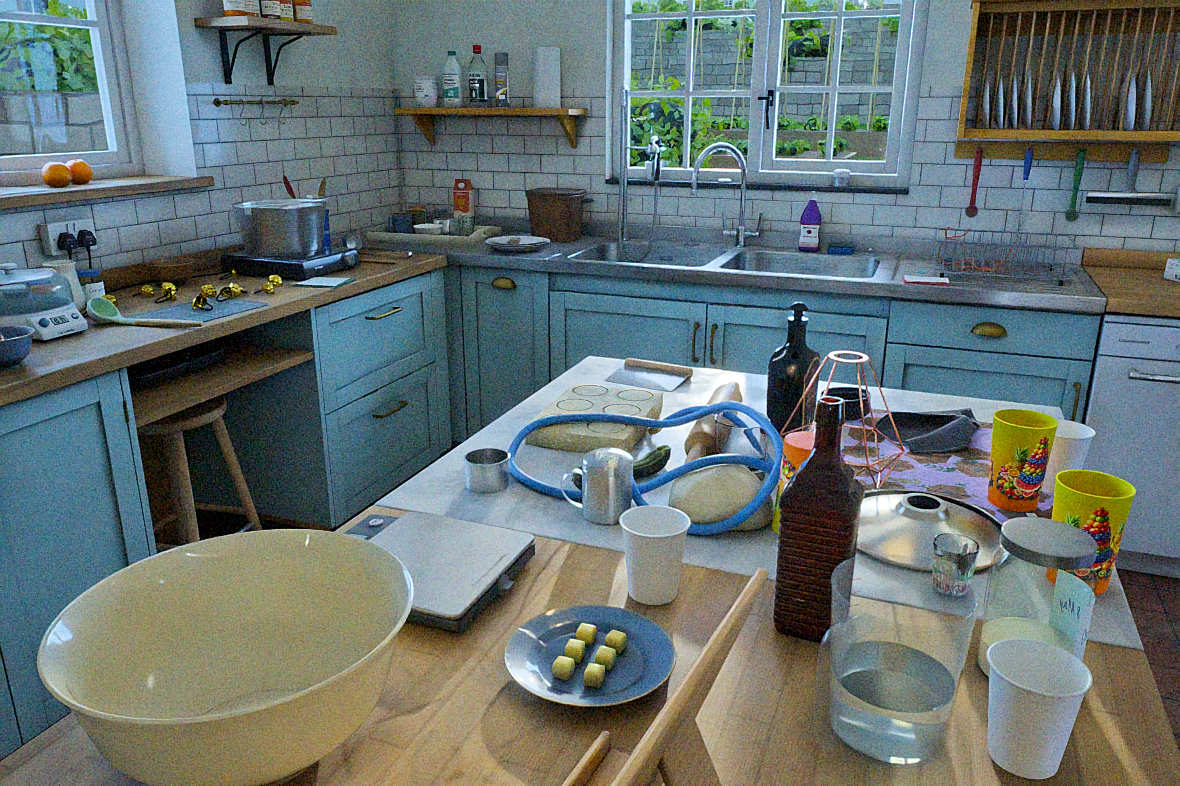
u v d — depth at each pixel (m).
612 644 0.895
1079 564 0.797
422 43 3.814
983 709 0.826
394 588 0.798
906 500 1.251
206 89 2.935
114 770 0.748
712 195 3.541
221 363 2.550
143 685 0.784
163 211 2.829
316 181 3.501
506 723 0.806
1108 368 2.642
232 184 3.090
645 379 1.794
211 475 2.989
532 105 3.711
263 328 2.722
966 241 3.010
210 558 0.850
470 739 0.785
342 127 3.612
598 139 3.648
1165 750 0.774
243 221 2.828
